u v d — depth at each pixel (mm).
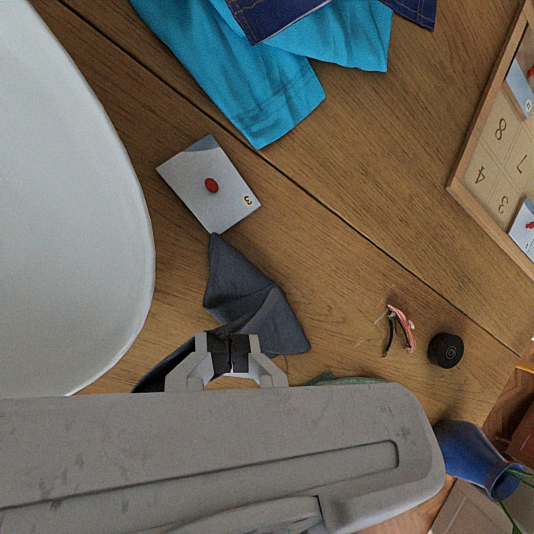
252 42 213
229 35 214
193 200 239
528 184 407
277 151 260
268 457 104
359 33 247
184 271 263
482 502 1764
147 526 81
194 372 123
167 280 259
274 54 233
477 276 436
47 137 184
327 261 320
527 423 1814
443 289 415
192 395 106
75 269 217
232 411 109
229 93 224
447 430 478
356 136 285
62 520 74
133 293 218
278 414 116
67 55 143
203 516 86
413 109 301
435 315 427
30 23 139
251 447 104
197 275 268
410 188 333
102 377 265
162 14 191
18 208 199
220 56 213
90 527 76
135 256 213
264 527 83
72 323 223
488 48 313
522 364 882
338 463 118
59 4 179
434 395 498
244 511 79
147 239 185
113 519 79
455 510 1918
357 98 273
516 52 317
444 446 466
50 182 196
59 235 209
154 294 259
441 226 372
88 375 201
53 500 76
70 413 86
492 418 1915
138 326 200
